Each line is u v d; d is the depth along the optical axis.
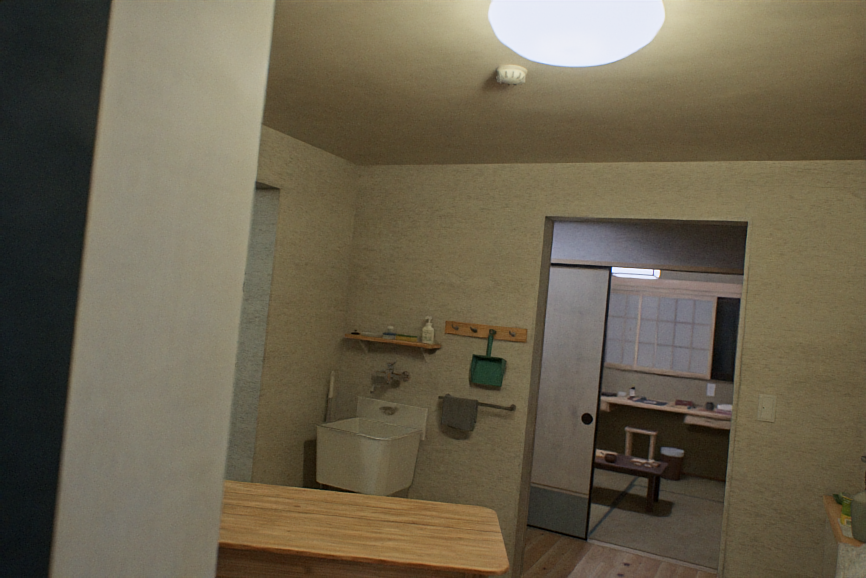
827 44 1.758
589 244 4.544
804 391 2.866
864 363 2.772
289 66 2.348
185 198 1.147
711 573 4.082
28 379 0.872
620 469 5.416
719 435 6.654
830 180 2.874
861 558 1.854
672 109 2.413
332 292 3.846
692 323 6.826
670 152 3.011
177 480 1.177
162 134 1.094
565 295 4.635
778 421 2.903
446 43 2.008
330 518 2.152
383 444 3.314
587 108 2.498
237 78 1.234
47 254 0.883
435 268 3.722
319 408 3.816
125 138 1.033
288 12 1.891
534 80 2.253
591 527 4.759
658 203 3.197
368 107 2.762
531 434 3.512
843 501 2.343
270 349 3.401
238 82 1.237
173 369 1.151
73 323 0.924
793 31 1.704
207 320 1.213
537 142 3.064
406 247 3.816
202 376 1.212
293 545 1.891
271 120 3.126
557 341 4.639
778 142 2.691
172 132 1.112
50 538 0.915
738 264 4.112
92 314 1.005
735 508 2.957
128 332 1.064
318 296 3.730
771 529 2.887
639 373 7.047
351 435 3.394
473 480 3.533
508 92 2.403
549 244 3.547
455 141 3.192
